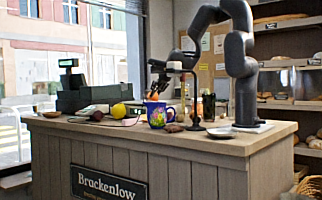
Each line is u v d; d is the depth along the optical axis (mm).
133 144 1394
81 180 1693
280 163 1345
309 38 2731
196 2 3484
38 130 1939
